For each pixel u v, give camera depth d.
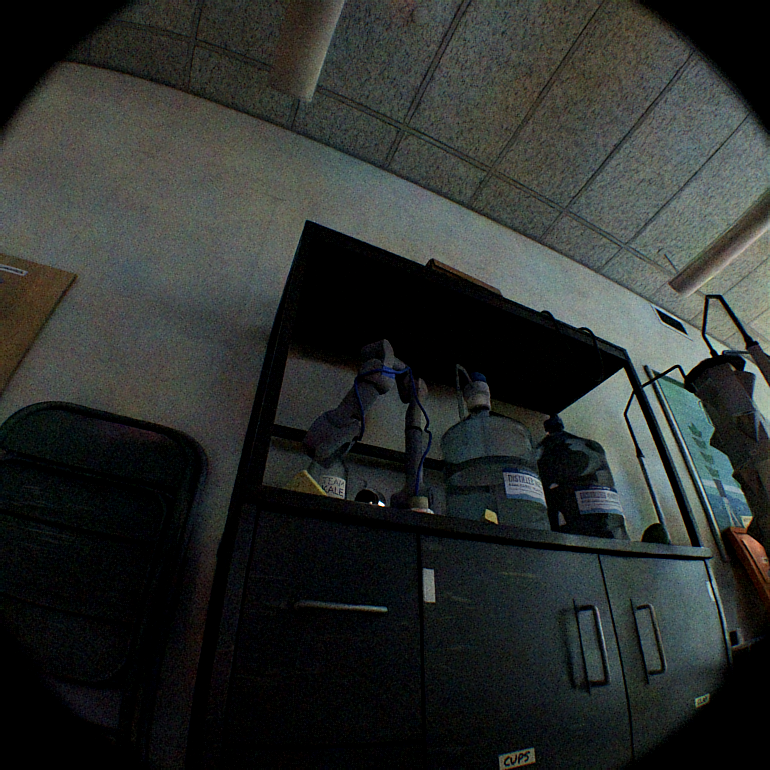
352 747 0.459
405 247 2.001
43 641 0.569
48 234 1.173
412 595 0.605
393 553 0.631
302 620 0.523
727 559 1.702
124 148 1.552
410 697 0.519
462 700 0.542
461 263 2.151
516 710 0.562
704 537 1.751
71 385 0.968
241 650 0.472
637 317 2.863
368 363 0.958
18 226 1.137
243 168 1.810
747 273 2.909
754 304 3.169
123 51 1.799
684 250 2.786
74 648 0.589
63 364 0.986
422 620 0.590
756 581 1.578
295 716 0.453
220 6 1.685
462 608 0.625
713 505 1.911
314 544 0.588
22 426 0.814
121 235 1.299
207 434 1.061
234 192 1.682
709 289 3.070
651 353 2.614
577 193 2.491
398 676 0.529
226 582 0.508
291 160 2.025
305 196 1.886
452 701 0.537
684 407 2.365
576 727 0.579
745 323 3.365
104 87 1.750
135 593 0.703
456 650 0.583
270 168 1.902
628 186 2.424
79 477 0.796
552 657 0.637
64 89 1.620
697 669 0.743
